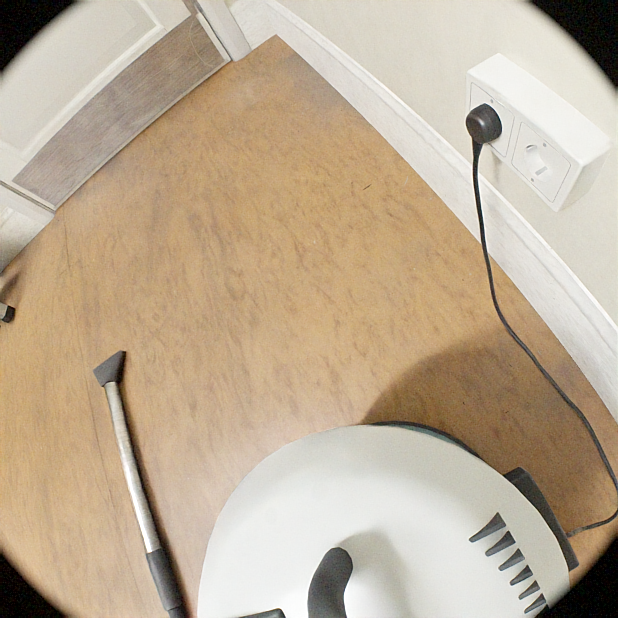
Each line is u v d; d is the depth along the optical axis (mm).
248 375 701
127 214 1005
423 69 438
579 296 402
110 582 685
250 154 878
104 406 827
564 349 506
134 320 867
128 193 1035
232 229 827
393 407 581
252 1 893
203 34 929
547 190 301
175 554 649
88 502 767
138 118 1059
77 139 1016
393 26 429
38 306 1064
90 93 922
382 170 718
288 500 252
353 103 783
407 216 668
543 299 491
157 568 614
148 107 1044
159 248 906
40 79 816
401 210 677
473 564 194
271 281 744
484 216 524
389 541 212
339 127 795
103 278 964
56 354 958
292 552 230
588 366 460
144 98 1014
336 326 660
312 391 641
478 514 213
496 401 524
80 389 877
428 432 424
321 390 635
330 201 745
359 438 285
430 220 648
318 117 829
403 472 241
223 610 238
